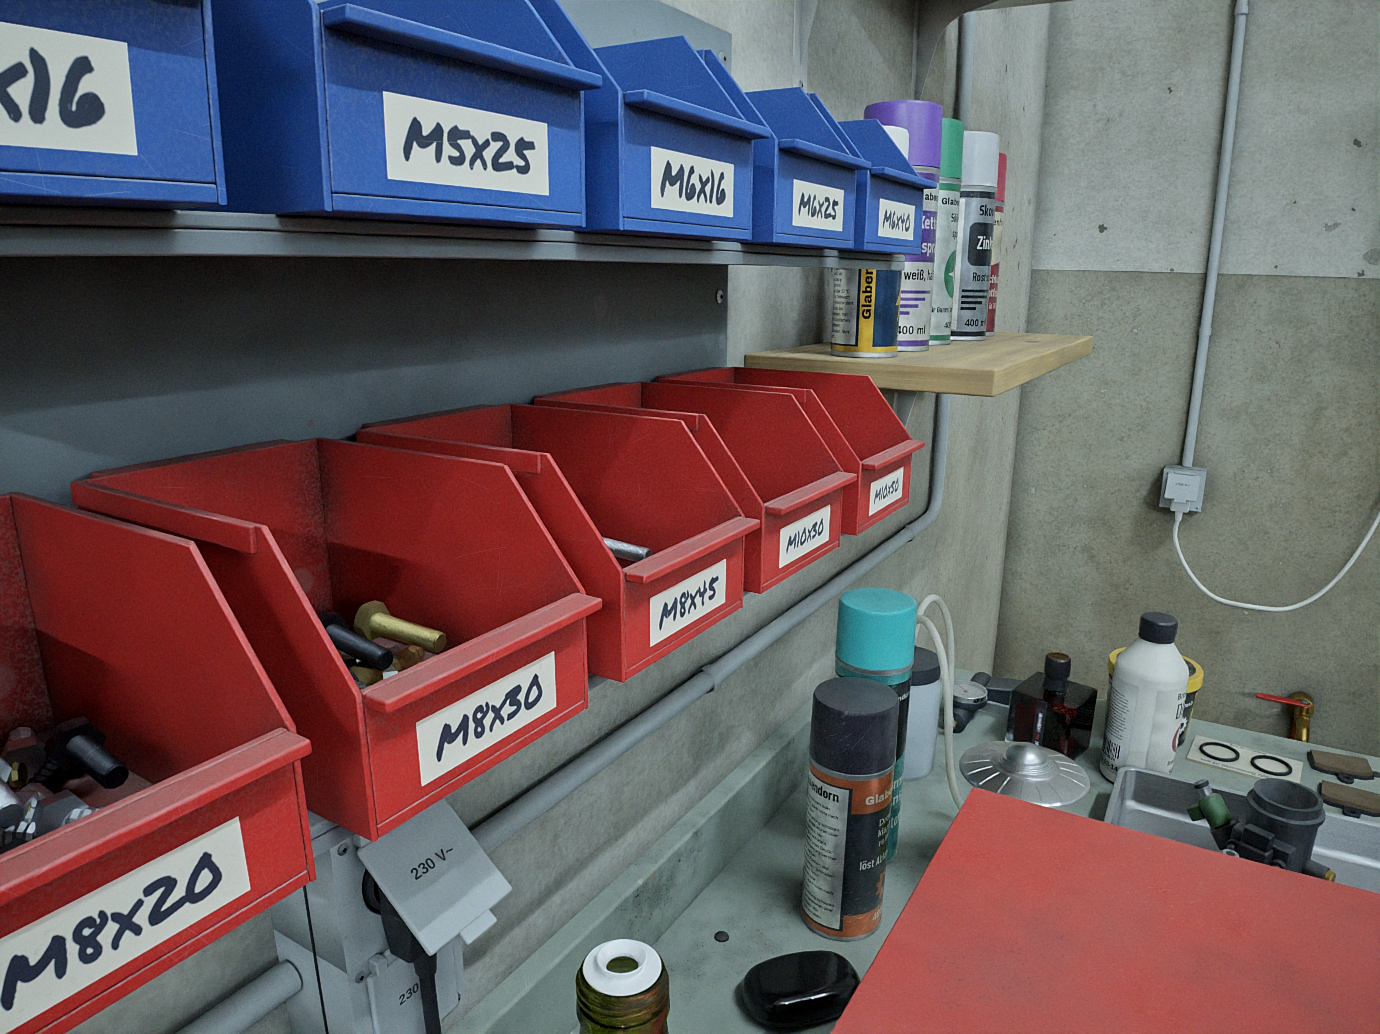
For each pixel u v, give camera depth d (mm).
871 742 658
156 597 238
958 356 722
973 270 883
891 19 895
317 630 238
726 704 787
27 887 160
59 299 296
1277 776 926
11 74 147
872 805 673
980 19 1156
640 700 663
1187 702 968
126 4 162
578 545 343
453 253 268
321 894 379
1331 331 1400
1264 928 397
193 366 341
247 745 209
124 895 186
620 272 566
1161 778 864
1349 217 1353
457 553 342
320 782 253
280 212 216
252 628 254
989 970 376
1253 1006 352
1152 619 887
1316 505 1464
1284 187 1389
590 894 642
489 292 472
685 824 737
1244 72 1381
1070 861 449
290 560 369
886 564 1118
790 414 521
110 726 273
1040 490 1696
